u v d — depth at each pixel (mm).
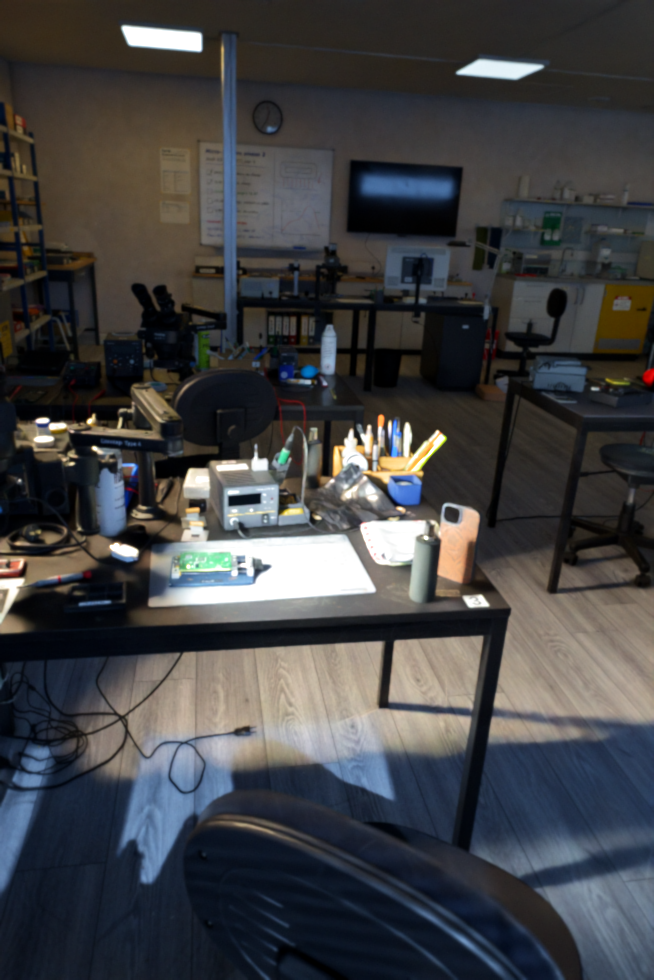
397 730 1974
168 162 6908
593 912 1472
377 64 5817
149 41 5272
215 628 1123
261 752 1868
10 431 1107
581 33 4622
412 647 2365
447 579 1293
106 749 1851
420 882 533
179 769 1797
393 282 5726
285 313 7496
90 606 1131
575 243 7834
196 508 1497
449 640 2415
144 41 5280
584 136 7473
